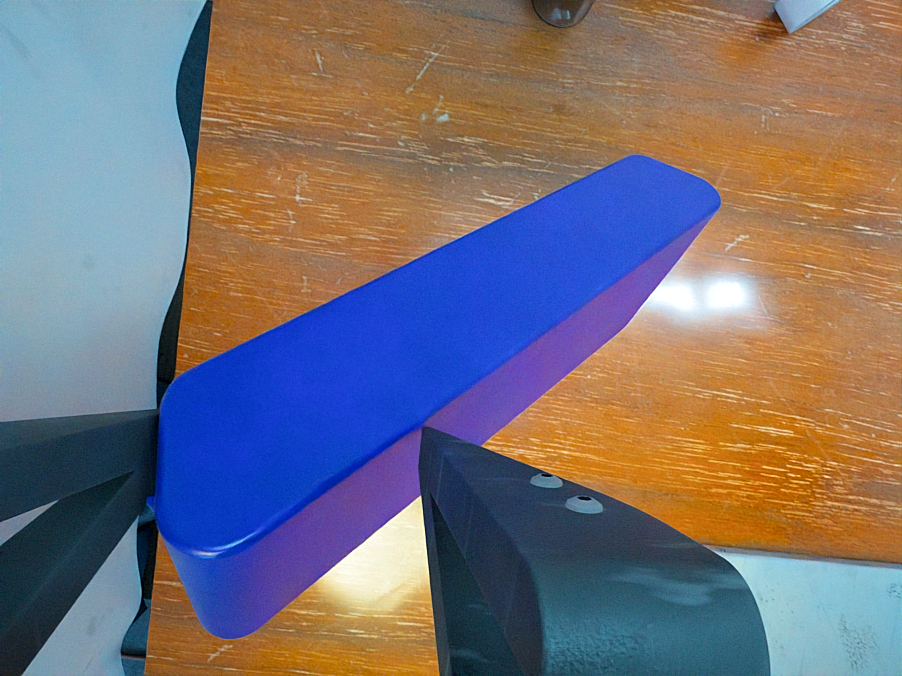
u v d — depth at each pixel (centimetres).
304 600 36.5
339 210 35.2
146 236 29.6
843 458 38.6
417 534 36.8
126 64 28.2
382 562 36.7
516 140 35.8
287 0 34.3
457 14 35.1
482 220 35.9
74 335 25.9
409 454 12.8
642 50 36.0
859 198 37.6
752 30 36.4
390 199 35.4
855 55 37.0
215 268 34.9
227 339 35.2
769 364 37.8
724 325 37.4
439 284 13.9
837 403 38.3
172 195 32.1
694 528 38.1
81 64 23.7
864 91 37.2
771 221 37.3
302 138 34.8
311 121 34.8
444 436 10.9
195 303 34.9
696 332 37.3
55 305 23.8
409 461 13.3
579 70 35.8
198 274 34.8
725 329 37.5
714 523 38.2
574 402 37.0
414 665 37.3
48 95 21.1
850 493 38.8
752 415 37.9
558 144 36.0
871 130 37.4
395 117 35.1
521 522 5.9
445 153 35.5
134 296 30.1
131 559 34.9
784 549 38.7
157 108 31.1
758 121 36.8
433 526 9.8
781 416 38.1
